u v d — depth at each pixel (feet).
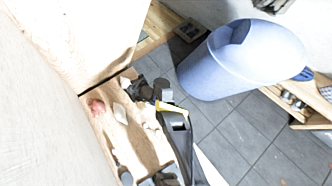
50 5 0.977
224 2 5.091
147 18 7.322
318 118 3.361
